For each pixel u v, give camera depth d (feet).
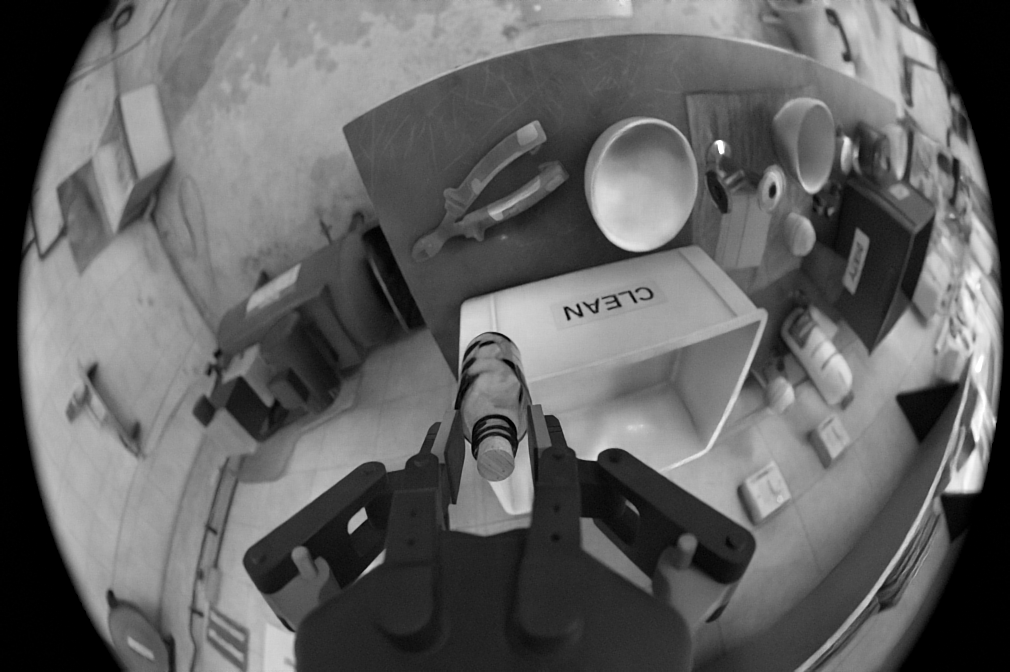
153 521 1.712
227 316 3.042
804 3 1.292
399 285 3.162
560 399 1.688
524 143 0.861
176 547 1.870
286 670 1.071
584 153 0.978
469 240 1.127
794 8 1.398
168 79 1.522
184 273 3.521
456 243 1.127
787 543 1.085
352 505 0.246
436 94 0.816
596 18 2.632
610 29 2.714
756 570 1.093
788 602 0.825
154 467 2.157
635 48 0.757
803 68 0.669
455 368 1.488
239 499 2.470
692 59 0.761
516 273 1.230
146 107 1.364
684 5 2.391
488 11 2.540
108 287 1.606
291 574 0.165
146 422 2.237
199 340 3.961
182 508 2.432
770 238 1.230
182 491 2.636
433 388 2.994
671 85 0.830
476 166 0.923
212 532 2.033
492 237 1.131
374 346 3.807
